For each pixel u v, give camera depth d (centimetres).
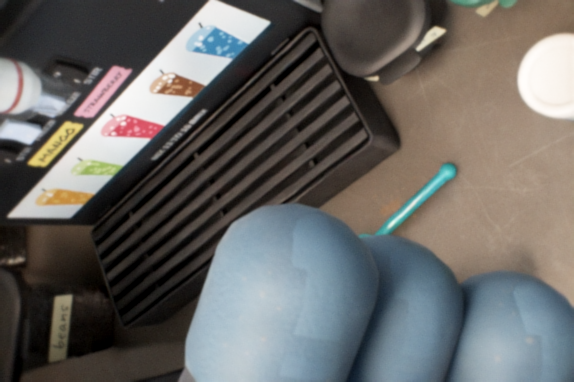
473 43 57.8
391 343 6.2
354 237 5.6
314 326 5.2
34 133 58.0
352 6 56.6
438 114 59.5
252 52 63.0
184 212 70.4
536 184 54.1
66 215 75.8
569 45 45.9
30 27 48.4
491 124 56.5
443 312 6.3
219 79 64.5
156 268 74.4
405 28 53.1
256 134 65.0
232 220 66.5
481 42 57.4
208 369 5.5
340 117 65.3
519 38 55.4
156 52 57.0
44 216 73.8
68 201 73.1
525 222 54.4
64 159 65.4
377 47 55.0
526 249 54.3
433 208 59.4
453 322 6.4
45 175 66.6
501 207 55.7
